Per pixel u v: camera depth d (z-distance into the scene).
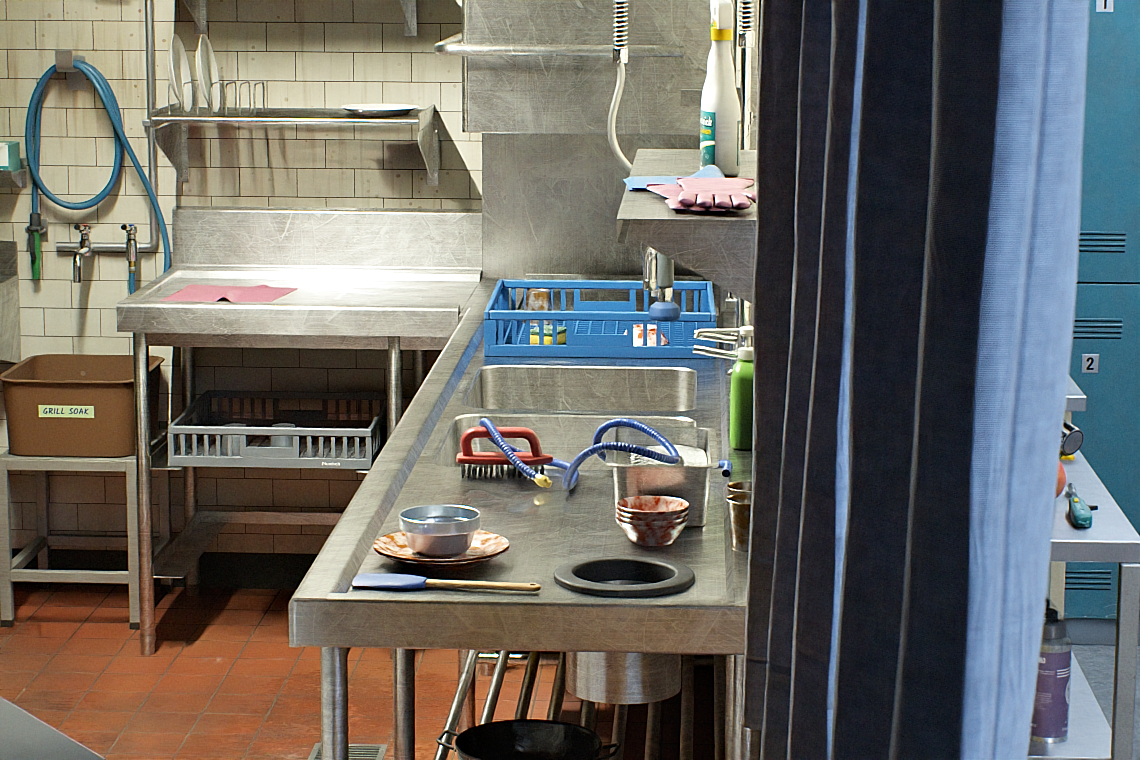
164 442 6.897
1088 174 6.320
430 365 6.916
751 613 2.230
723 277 3.512
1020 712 0.824
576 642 3.528
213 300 6.399
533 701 6.046
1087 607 6.506
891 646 1.203
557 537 3.975
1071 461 4.605
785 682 1.892
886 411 1.187
